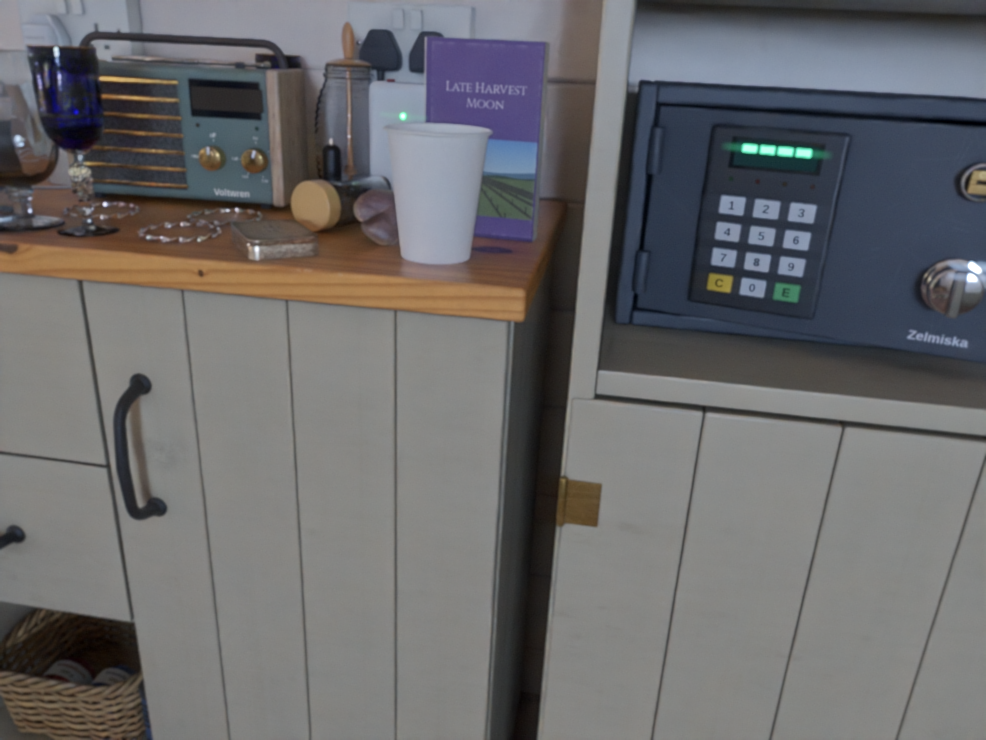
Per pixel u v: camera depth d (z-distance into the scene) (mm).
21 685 988
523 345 739
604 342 642
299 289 628
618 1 490
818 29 870
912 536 585
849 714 652
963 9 780
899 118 759
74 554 789
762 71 894
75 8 959
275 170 817
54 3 967
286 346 664
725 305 643
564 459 613
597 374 585
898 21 854
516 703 1198
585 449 604
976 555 582
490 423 658
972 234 563
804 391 564
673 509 610
